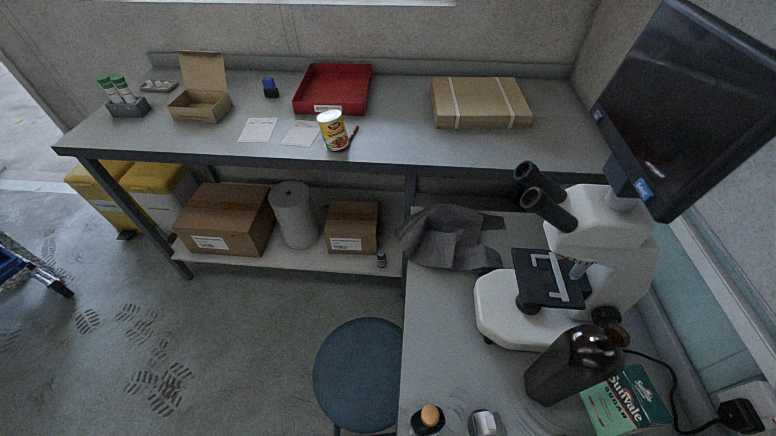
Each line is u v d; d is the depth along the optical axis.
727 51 0.329
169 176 1.689
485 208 1.796
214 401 1.376
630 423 0.568
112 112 1.182
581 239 0.532
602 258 0.582
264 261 1.581
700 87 0.352
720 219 0.654
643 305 0.823
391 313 1.628
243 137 1.101
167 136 1.113
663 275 0.789
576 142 1.059
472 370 0.748
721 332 0.636
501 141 1.068
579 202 0.543
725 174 0.325
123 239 1.926
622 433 0.591
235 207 1.548
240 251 1.568
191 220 1.497
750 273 0.591
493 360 0.762
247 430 1.305
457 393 0.717
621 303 0.686
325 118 0.982
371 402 0.915
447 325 0.820
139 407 1.365
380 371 0.968
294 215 1.445
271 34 1.346
